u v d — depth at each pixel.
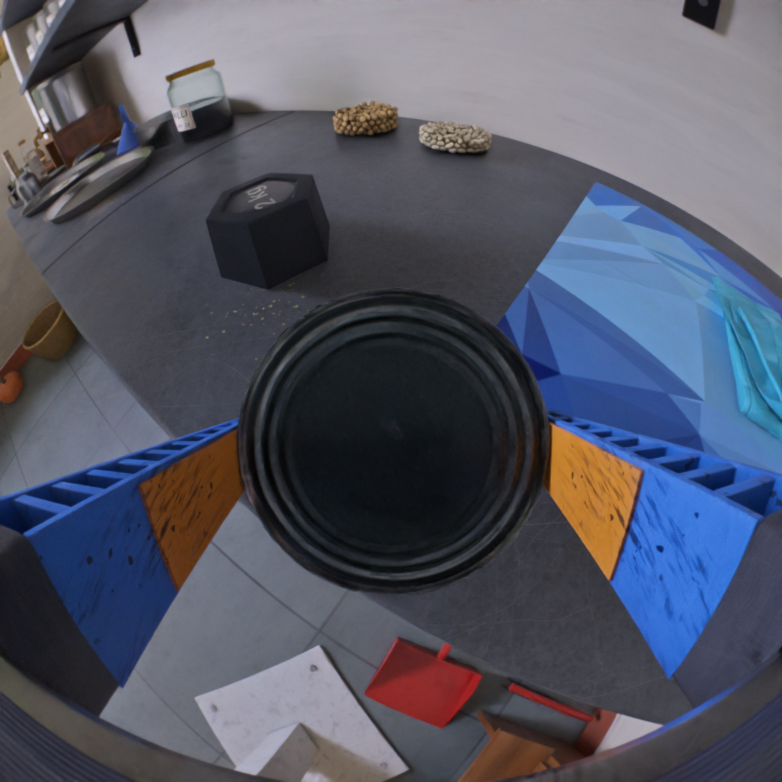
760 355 0.168
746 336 0.181
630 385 0.175
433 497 0.090
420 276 0.226
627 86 0.241
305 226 0.209
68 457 1.058
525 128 0.369
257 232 0.192
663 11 0.133
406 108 0.433
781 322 0.193
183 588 0.835
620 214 0.281
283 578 0.866
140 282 0.247
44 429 1.130
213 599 0.824
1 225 0.917
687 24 0.127
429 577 0.088
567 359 0.186
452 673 0.713
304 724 0.631
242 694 0.669
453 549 0.088
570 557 0.132
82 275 0.271
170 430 0.173
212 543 0.914
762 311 0.202
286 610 0.818
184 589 0.834
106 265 0.272
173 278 0.244
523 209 0.276
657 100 0.230
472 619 0.122
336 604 0.829
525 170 0.326
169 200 0.334
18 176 0.517
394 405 0.091
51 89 0.453
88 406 1.187
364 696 0.689
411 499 0.090
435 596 0.128
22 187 0.524
